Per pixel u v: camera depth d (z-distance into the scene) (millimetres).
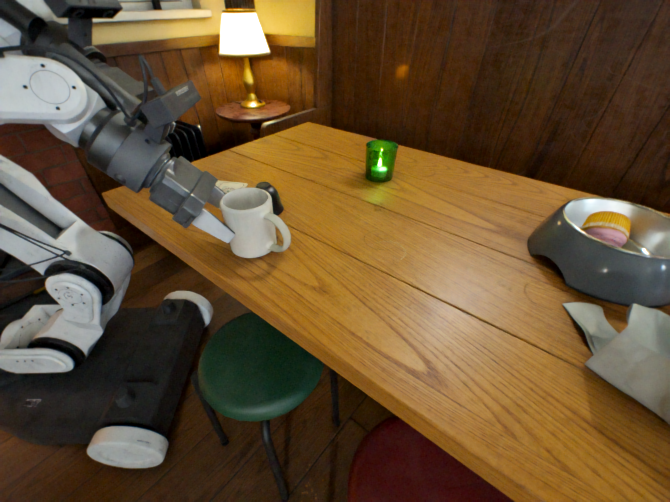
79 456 982
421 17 1156
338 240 570
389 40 1266
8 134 1214
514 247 553
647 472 292
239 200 531
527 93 1075
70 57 330
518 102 1104
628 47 881
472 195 700
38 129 1272
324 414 1079
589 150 1049
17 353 875
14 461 972
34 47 321
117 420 868
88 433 920
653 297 435
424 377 365
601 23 889
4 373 984
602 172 1058
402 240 570
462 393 350
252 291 472
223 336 761
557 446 309
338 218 626
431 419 329
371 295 465
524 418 329
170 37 1499
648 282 426
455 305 450
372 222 615
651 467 295
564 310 442
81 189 1470
